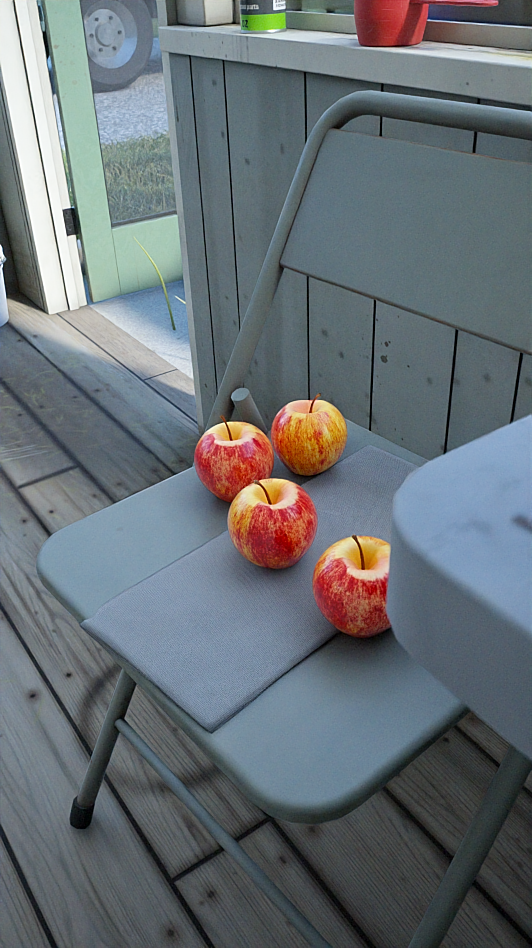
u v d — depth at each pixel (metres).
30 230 2.220
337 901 0.889
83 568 0.690
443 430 1.069
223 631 0.618
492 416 0.984
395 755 0.522
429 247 0.685
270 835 0.961
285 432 0.758
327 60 0.981
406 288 0.699
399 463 0.804
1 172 2.248
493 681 0.230
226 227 1.347
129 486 1.590
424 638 0.252
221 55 1.159
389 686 0.569
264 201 1.228
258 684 0.572
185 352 2.092
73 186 2.185
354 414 1.227
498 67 0.784
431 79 0.858
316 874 0.916
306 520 0.643
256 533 0.635
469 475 0.272
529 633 0.211
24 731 1.103
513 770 0.597
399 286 0.704
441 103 0.681
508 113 0.637
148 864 0.936
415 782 1.013
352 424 0.875
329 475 0.792
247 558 0.658
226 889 0.907
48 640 1.246
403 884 0.903
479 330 0.648
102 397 1.901
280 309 1.297
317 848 0.944
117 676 1.180
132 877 0.923
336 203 0.759
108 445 1.719
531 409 0.927
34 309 2.384
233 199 1.298
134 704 1.135
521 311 0.624
